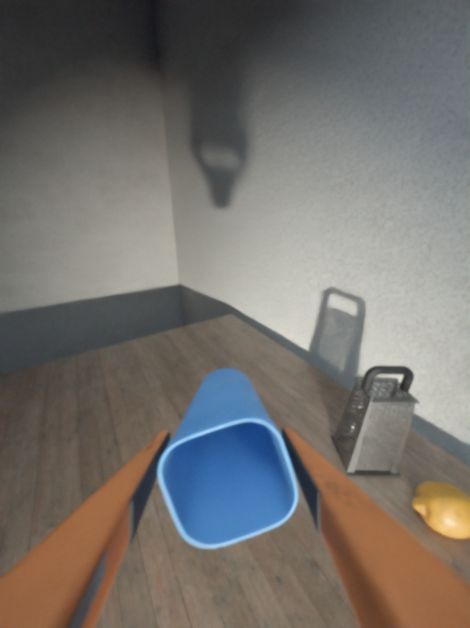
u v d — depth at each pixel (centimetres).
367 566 5.9
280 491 13.0
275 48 75.0
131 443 53.4
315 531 38.9
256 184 95.9
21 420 58.7
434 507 37.4
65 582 5.5
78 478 46.2
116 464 48.9
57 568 5.8
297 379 74.4
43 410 61.8
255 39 80.7
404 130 52.4
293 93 73.2
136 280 180.0
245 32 83.6
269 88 80.3
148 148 156.4
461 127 45.1
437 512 37.0
